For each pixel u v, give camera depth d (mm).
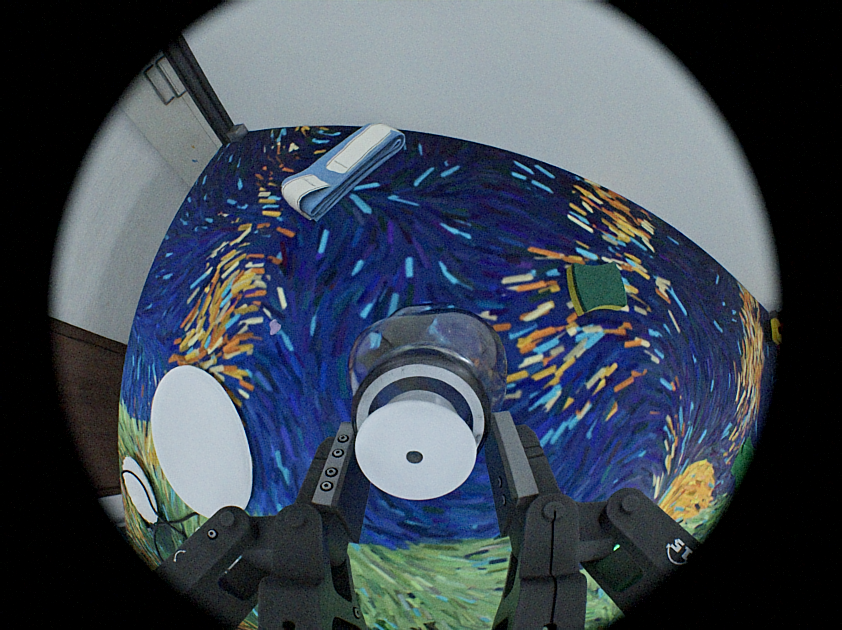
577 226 397
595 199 411
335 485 61
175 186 923
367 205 421
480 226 401
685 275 365
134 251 793
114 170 491
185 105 440
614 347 344
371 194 426
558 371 342
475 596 254
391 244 400
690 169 247
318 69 336
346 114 450
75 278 443
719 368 309
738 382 289
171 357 374
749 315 324
